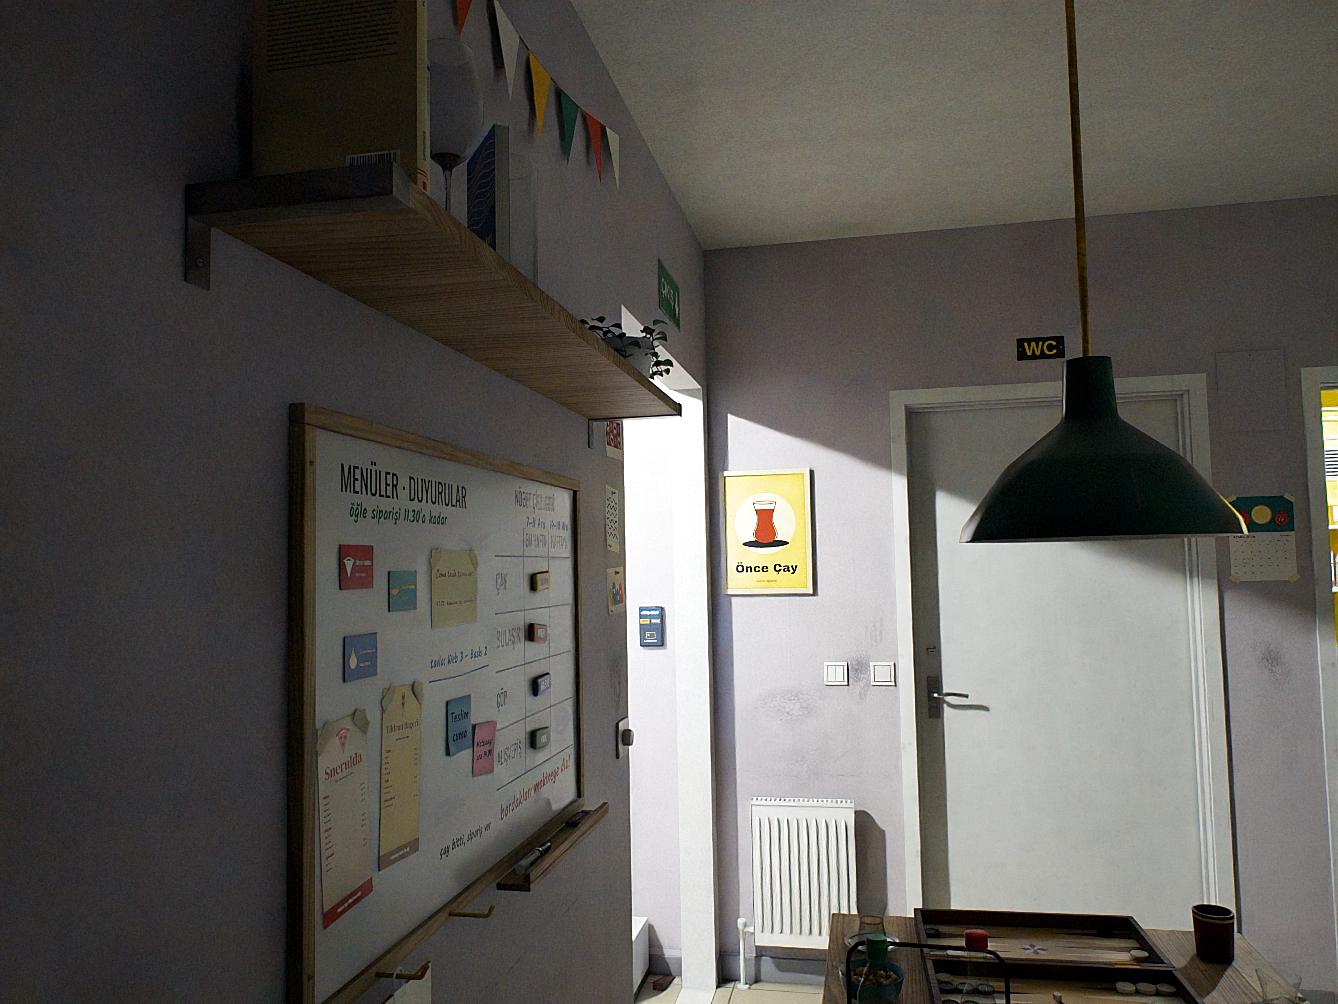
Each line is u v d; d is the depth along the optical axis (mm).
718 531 3534
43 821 675
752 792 3455
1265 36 2201
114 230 758
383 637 1130
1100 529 1098
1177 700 3262
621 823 2192
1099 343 3304
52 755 685
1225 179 3033
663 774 3524
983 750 3379
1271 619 3148
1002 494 1222
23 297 673
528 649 1604
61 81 712
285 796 952
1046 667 3352
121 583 753
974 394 3367
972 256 3407
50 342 694
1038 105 2513
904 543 3386
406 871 1166
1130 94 2463
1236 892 3123
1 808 643
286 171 893
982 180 3000
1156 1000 1573
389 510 1154
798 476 3473
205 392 856
